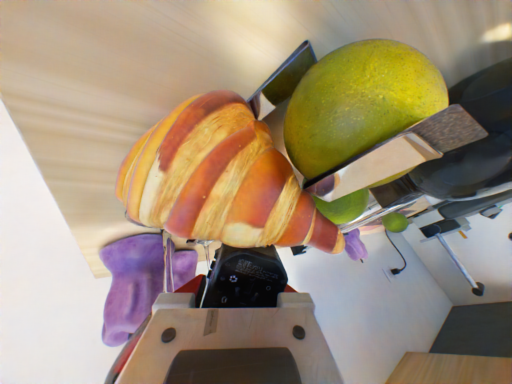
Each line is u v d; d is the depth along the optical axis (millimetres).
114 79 87
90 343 299
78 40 73
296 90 88
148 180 57
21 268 306
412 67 63
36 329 279
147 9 71
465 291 1068
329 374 69
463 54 132
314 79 77
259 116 125
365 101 64
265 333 83
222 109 72
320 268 682
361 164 73
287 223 77
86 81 84
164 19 74
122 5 68
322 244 91
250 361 60
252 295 116
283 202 75
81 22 69
